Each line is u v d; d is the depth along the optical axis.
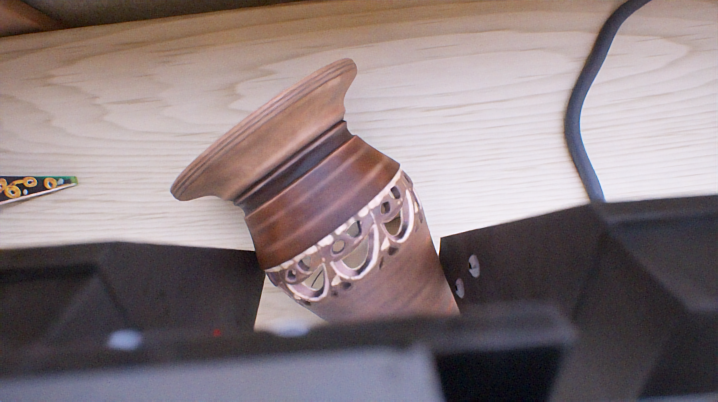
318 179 0.111
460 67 0.168
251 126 0.095
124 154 0.169
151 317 0.062
